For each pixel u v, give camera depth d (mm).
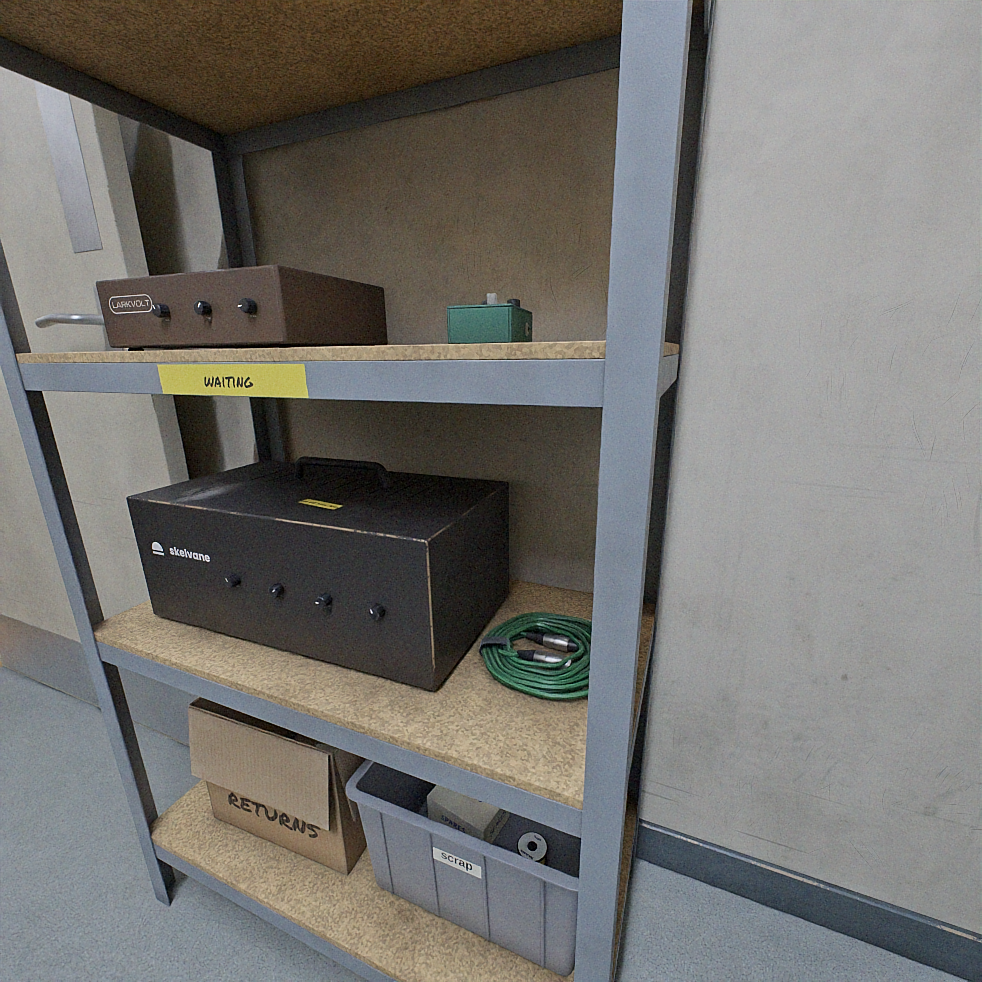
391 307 841
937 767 696
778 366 641
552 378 344
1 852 964
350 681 600
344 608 588
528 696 569
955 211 538
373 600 566
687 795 869
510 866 579
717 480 709
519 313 522
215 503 655
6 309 610
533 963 647
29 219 911
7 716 1330
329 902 722
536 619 708
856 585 674
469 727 524
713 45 580
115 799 1076
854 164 560
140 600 1114
